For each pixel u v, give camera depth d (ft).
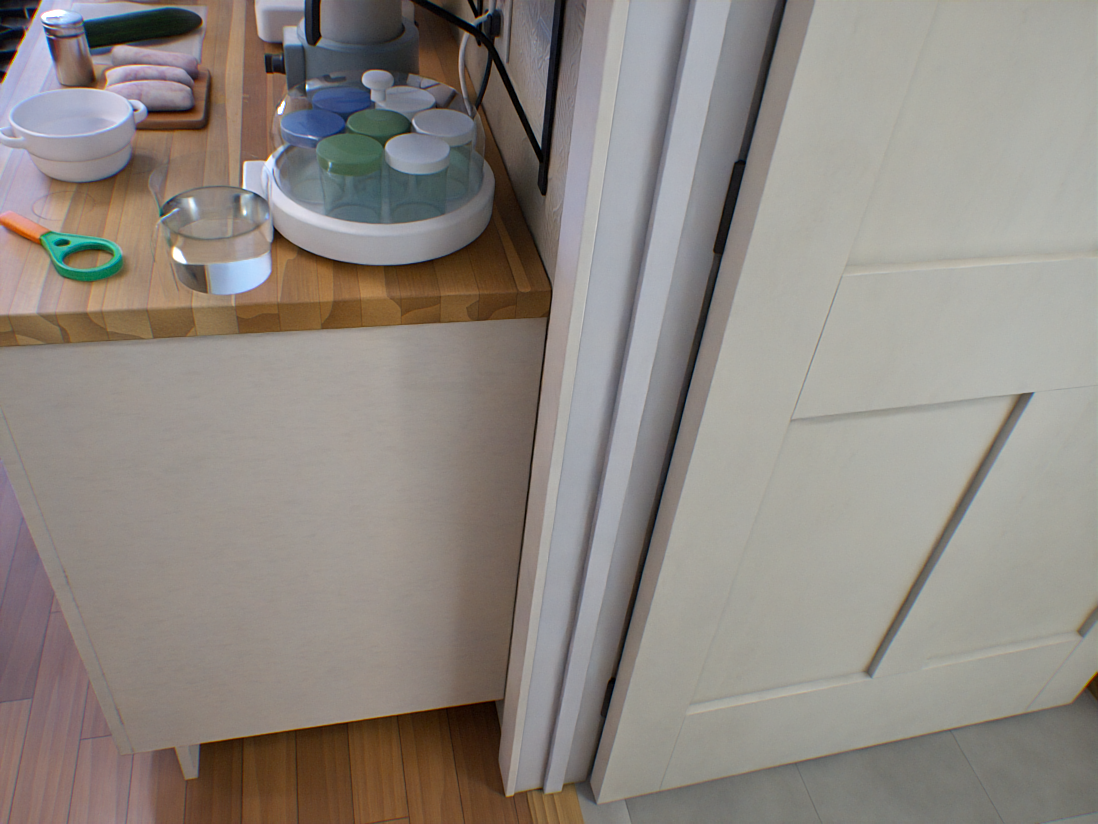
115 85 3.775
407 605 4.276
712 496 3.424
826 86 2.408
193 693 4.362
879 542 4.006
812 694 4.705
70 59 3.959
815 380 3.148
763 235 2.679
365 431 3.521
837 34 2.319
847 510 3.786
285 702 4.572
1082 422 3.795
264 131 3.903
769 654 4.413
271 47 4.558
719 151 2.634
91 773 4.814
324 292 3.098
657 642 3.999
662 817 4.929
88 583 3.733
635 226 2.739
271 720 4.647
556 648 4.122
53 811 4.655
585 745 4.770
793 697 4.673
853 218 2.722
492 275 3.267
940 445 3.652
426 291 3.158
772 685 4.629
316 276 3.162
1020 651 4.994
